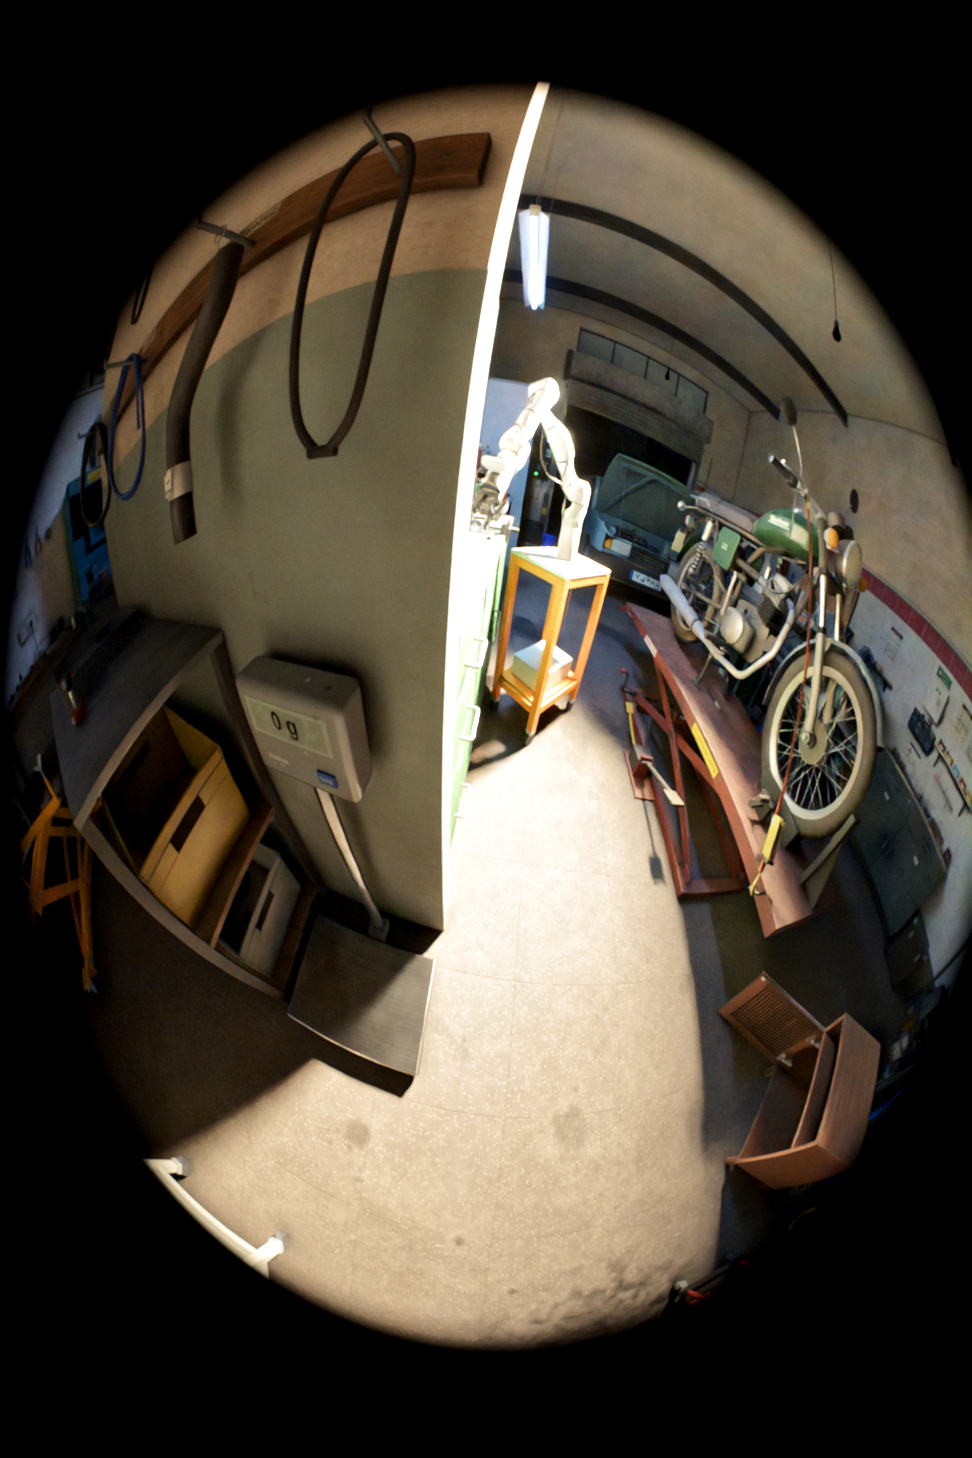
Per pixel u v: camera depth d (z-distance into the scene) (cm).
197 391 12.9
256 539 27.8
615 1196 27.3
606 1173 34.5
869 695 38.7
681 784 130.1
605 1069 61.3
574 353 324.9
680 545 174.7
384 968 70.3
